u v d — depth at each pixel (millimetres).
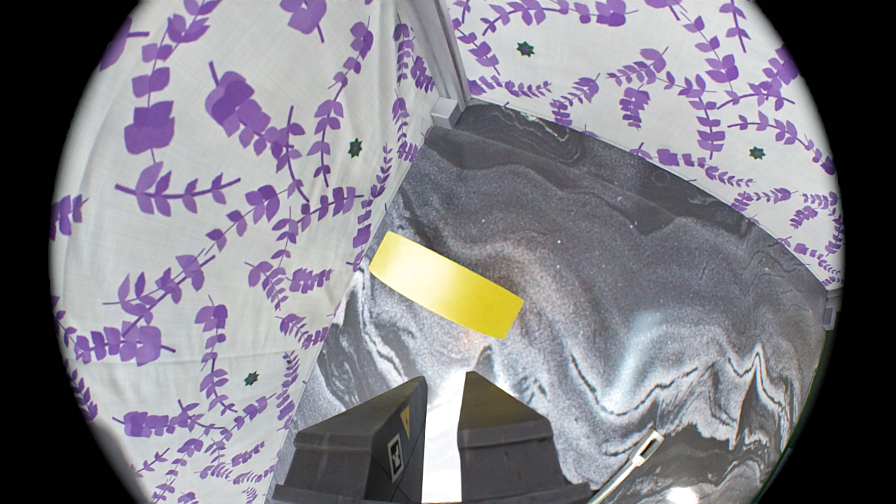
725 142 196
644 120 248
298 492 54
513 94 326
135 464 108
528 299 311
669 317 269
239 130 153
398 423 96
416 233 354
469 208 344
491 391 107
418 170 369
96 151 69
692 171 267
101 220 85
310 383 351
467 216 343
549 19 196
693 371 249
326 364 350
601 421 266
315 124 209
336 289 338
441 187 357
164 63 86
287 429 344
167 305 144
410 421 112
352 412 94
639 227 294
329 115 217
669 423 244
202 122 127
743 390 222
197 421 188
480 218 339
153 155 106
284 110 177
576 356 287
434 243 346
